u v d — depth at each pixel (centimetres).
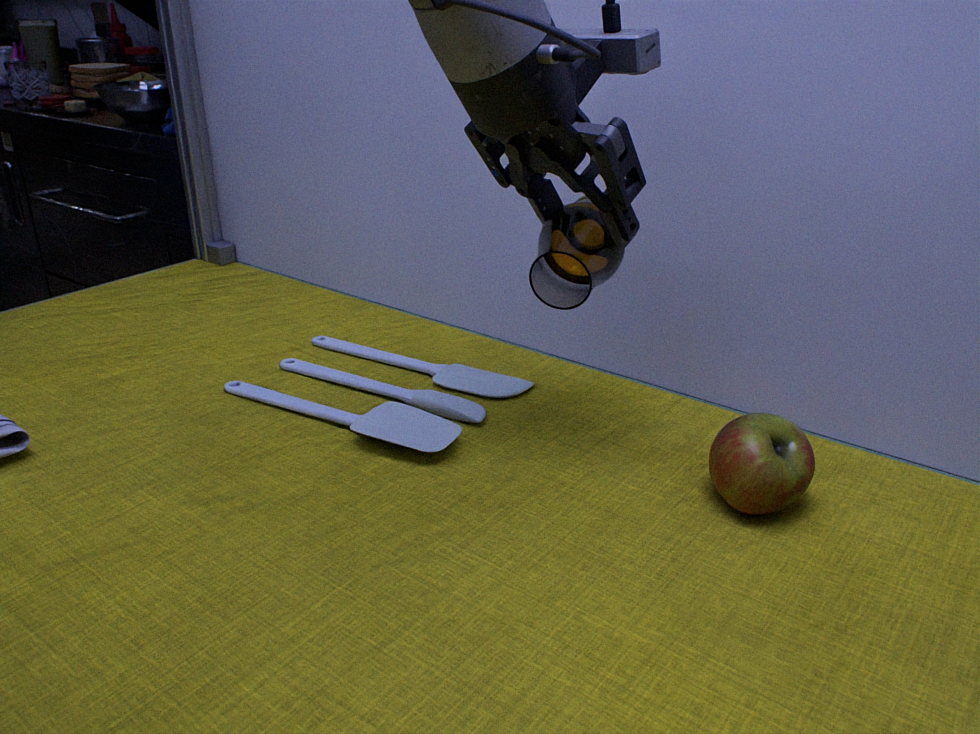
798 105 63.4
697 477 65.1
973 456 64.0
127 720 43.6
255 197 108.8
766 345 71.5
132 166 159.0
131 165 159.0
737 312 72.2
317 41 92.5
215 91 106.6
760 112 65.3
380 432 68.6
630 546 57.1
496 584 53.5
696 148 69.5
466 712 44.1
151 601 52.0
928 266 61.5
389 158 91.6
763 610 51.2
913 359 64.4
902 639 49.0
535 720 43.6
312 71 94.5
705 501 62.1
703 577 54.1
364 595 52.5
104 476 65.3
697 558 55.9
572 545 57.2
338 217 100.1
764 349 71.8
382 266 98.2
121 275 175.7
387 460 67.4
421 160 88.8
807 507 61.3
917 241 61.4
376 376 81.9
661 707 44.4
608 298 80.0
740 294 71.4
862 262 64.3
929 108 58.1
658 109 70.4
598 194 56.5
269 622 50.3
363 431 68.1
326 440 70.4
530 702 44.7
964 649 48.2
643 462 67.1
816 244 66.0
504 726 43.2
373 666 47.0
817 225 65.5
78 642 48.8
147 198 159.5
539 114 52.0
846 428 69.6
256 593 52.7
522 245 84.3
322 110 95.6
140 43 236.0
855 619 50.5
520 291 86.4
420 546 57.1
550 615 50.8
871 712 44.1
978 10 54.5
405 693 45.3
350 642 48.8
